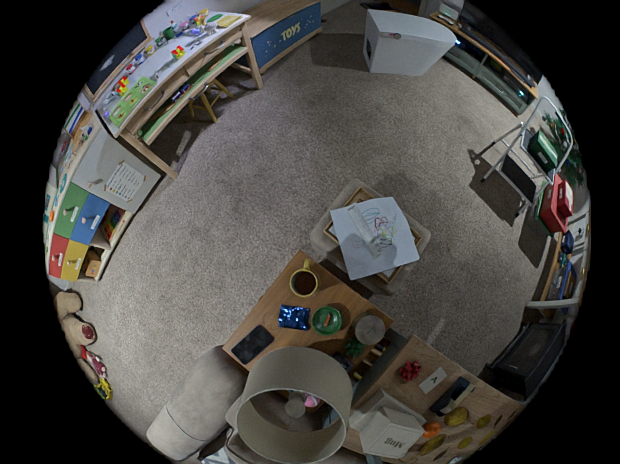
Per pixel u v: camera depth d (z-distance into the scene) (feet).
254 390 1.258
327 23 6.298
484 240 4.814
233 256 4.861
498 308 4.493
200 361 2.585
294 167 5.203
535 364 2.609
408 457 1.849
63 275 3.056
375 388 2.099
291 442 1.440
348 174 5.149
